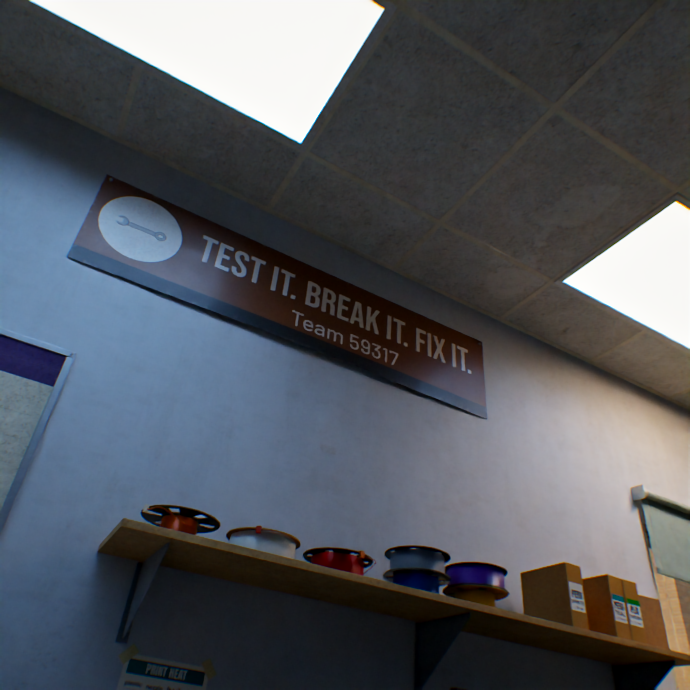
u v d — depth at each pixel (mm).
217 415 1879
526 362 2822
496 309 2804
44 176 1974
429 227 2419
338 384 2185
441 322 2646
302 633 1691
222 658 1556
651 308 2695
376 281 2558
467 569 1828
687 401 3310
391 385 2315
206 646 1550
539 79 1873
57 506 1530
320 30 1799
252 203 2391
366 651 1760
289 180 2281
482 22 1746
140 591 1461
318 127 2069
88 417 1675
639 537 2633
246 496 1801
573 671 2106
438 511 2140
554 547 2344
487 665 1943
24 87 2053
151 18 1813
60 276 1834
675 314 2714
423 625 1859
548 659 2076
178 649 1515
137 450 1701
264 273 2246
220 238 2221
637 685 2104
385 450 2150
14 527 1460
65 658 1388
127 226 2039
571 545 2397
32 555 1452
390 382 2320
